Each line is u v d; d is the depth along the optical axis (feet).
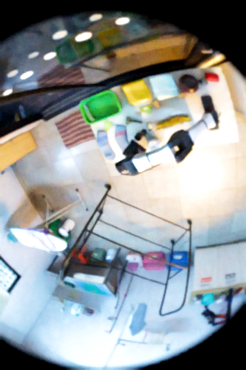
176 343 4.250
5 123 7.378
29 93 2.020
